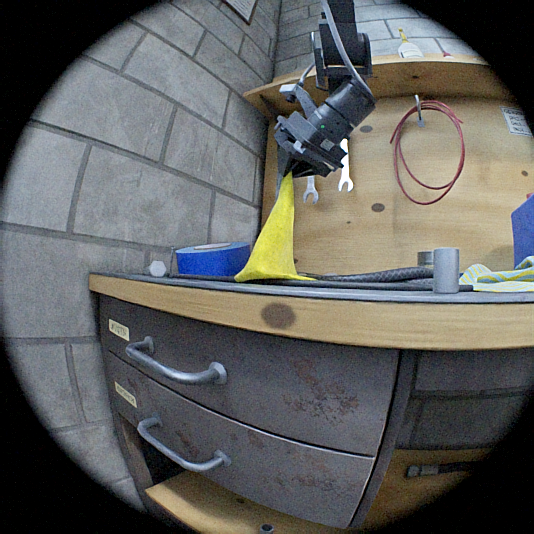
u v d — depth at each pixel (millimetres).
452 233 598
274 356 203
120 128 432
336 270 761
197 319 230
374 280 324
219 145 729
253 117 878
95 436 348
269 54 960
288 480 183
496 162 520
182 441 256
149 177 525
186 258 416
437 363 152
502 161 508
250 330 201
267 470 195
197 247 485
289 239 341
